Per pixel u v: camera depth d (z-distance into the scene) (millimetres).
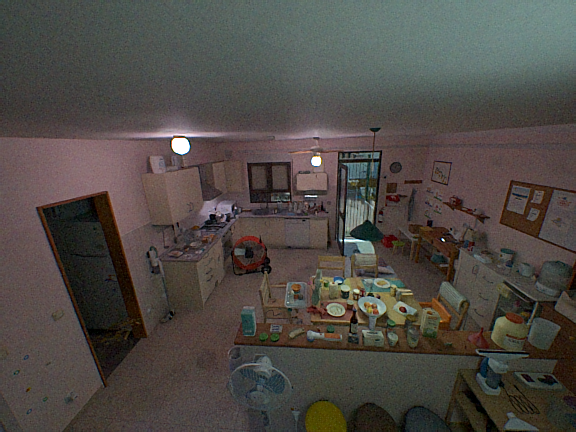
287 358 1663
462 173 3897
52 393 1891
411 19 247
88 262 2757
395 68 409
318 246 5396
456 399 1568
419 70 425
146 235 3041
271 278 4284
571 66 426
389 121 1433
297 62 364
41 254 1823
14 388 1642
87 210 3009
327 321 2225
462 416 1687
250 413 1884
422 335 1601
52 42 269
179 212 3267
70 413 2034
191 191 3616
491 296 2789
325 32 270
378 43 304
